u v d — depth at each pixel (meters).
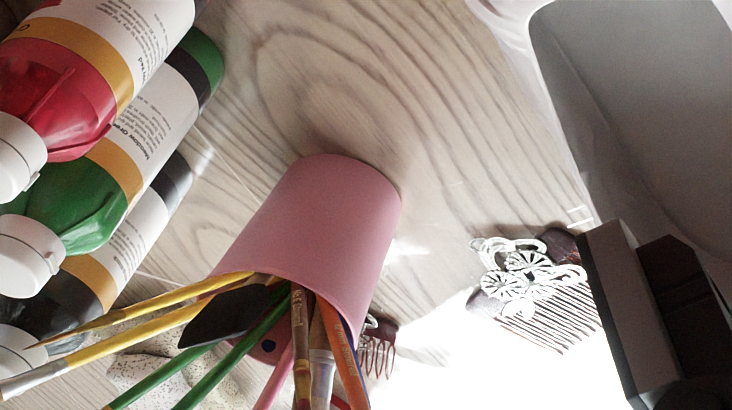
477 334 0.660
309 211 0.549
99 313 0.558
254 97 0.574
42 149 0.424
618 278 0.149
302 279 0.514
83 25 0.443
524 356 0.662
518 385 0.684
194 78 0.536
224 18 0.542
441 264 0.624
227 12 0.538
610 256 0.153
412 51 0.522
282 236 0.535
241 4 0.532
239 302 0.466
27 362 0.527
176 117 0.522
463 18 0.499
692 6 0.460
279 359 0.571
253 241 0.537
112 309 0.751
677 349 0.139
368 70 0.538
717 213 0.536
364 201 0.566
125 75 0.451
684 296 0.146
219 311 0.461
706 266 0.554
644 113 0.506
